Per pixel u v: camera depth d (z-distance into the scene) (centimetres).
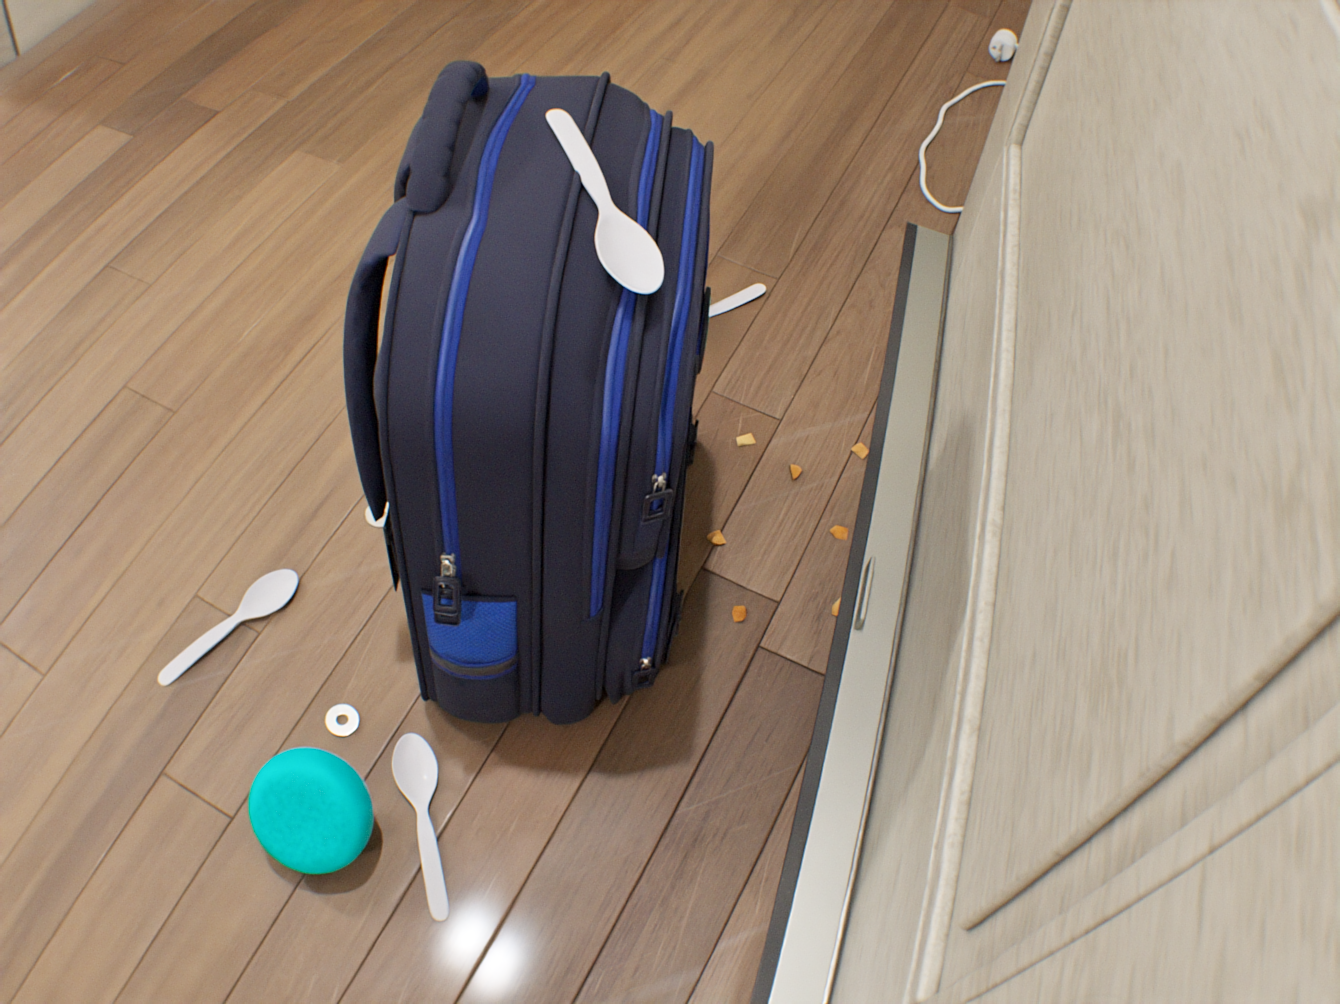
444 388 59.5
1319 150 30.4
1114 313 52.2
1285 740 26.7
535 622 75.0
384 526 78.8
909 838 64.9
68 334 106.6
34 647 86.3
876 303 118.0
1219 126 40.7
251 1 145.6
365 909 77.5
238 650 88.6
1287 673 27.7
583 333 59.3
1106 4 65.5
